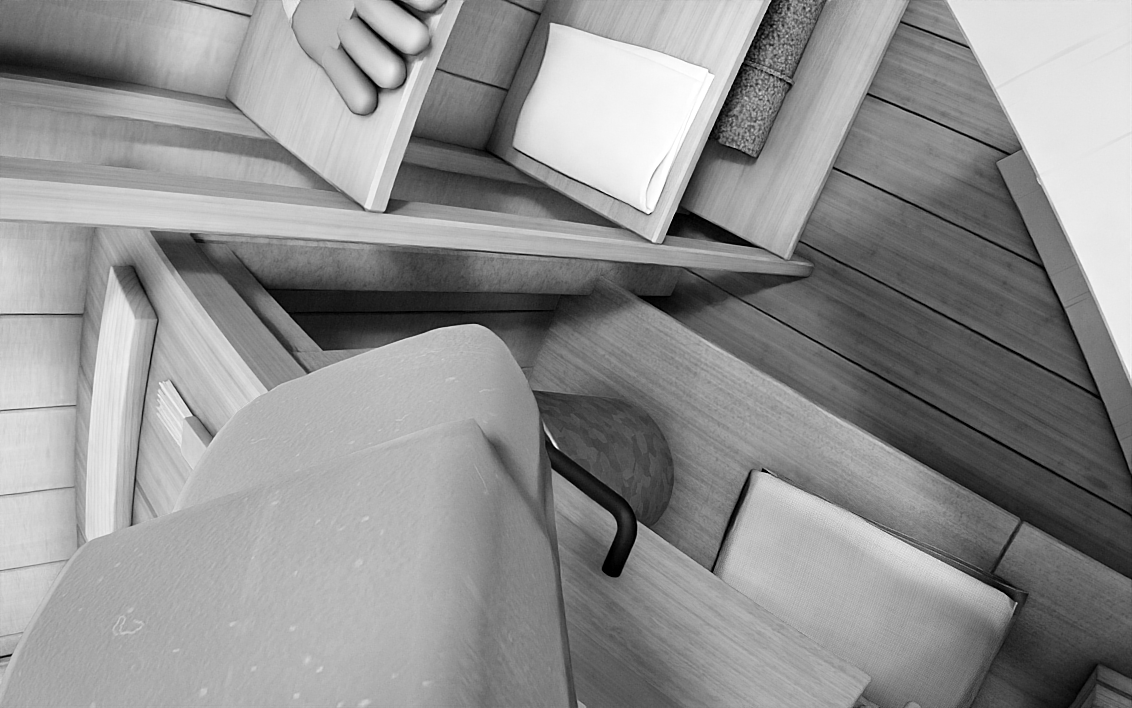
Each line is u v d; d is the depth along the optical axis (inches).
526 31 32.69
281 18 20.03
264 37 20.44
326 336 30.52
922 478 34.59
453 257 31.73
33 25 14.18
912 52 43.32
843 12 40.21
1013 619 32.68
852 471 35.93
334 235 17.18
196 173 21.93
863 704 15.26
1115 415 38.38
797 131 41.26
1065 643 31.75
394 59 16.69
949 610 32.03
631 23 30.54
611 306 41.32
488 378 1.99
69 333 19.21
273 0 20.35
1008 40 14.51
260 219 15.06
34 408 18.56
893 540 33.25
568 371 42.50
